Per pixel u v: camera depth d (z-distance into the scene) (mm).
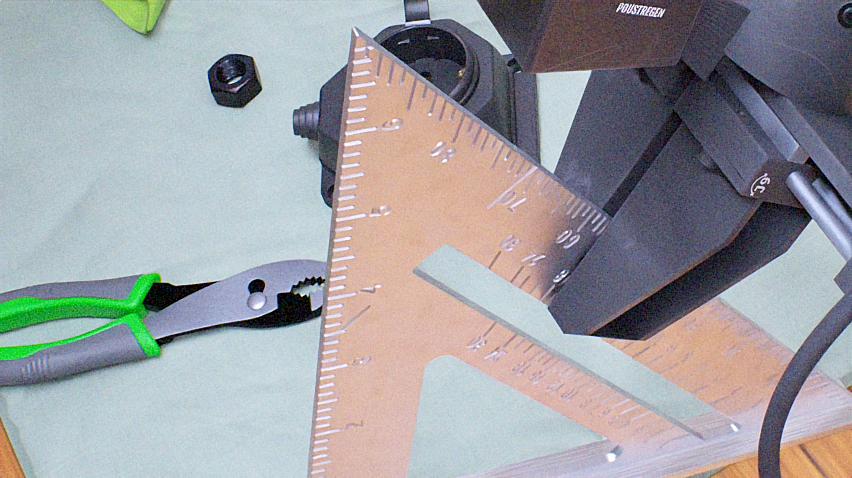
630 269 443
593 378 501
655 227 439
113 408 666
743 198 419
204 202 726
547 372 487
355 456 475
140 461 650
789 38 406
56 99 775
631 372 650
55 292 689
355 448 472
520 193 428
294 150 738
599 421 518
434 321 448
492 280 684
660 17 380
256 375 669
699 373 524
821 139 403
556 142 723
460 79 688
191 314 680
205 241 713
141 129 756
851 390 634
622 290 444
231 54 761
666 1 377
